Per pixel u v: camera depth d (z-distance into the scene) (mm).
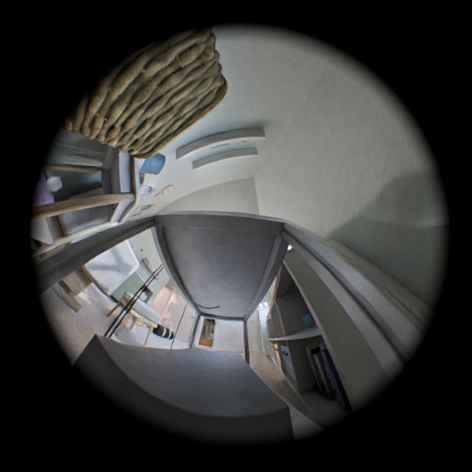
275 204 1090
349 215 166
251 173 1571
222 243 256
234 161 908
